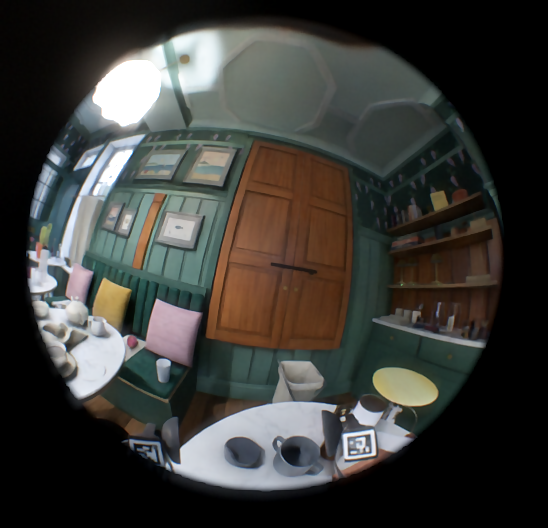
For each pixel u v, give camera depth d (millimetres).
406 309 840
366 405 165
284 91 800
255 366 895
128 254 910
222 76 651
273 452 115
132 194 999
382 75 341
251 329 919
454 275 512
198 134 1198
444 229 631
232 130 1243
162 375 430
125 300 682
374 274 1149
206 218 1047
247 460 84
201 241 1012
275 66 562
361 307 1076
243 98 910
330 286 1041
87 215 773
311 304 999
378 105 626
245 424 192
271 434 167
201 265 982
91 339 225
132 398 319
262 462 87
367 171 1389
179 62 417
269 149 1221
